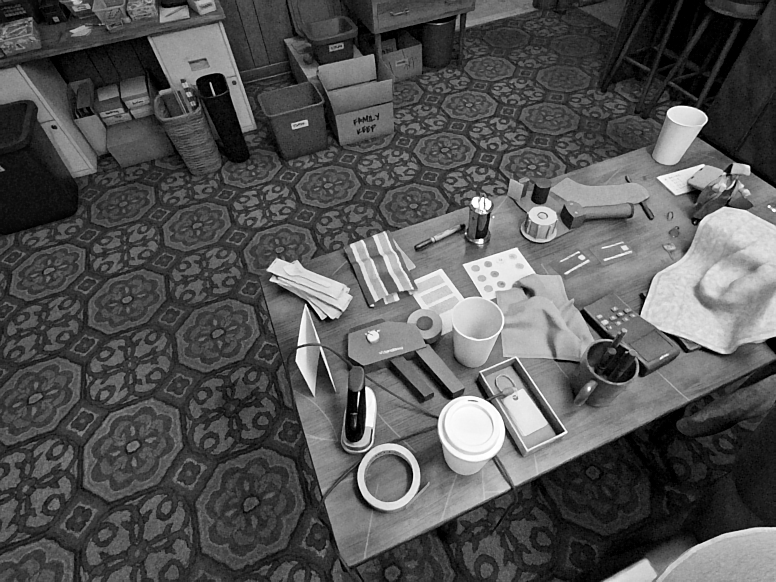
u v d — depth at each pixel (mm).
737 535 321
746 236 835
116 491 1417
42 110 2169
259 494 1387
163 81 2818
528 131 2497
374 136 2536
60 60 2534
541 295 877
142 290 1931
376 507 653
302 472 1421
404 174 2322
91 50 2556
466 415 623
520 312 849
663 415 737
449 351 830
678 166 1119
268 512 1354
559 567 1226
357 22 3014
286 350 851
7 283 2001
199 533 1328
